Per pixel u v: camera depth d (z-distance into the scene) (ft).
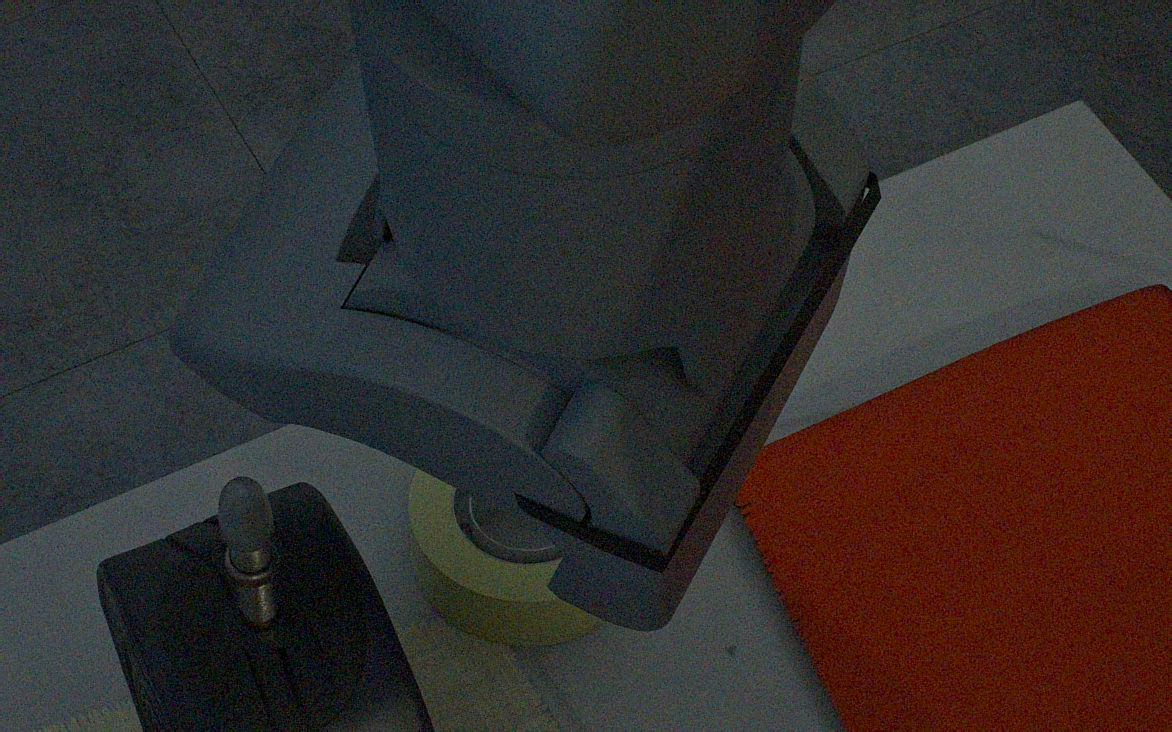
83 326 5.240
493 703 1.934
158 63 5.696
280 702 1.631
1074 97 5.670
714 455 1.489
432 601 1.977
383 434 1.492
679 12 0.971
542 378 1.400
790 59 1.169
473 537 1.976
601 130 1.022
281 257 1.539
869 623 1.952
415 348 1.413
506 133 1.119
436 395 1.395
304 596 1.661
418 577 1.985
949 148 5.568
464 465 1.468
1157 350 2.116
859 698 1.915
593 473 1.368
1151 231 2.233
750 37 1.033
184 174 5.495
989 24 5.806
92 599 1.989
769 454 2.040
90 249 5.365
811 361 2.140
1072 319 2.135
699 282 1.297
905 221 2.235
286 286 1.513
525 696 1.938
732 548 2.026
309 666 1.640
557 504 1.447
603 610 1.620
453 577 1.927
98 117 5.595
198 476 2.061
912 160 5.544
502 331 1.333
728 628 1.981
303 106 5.618
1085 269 2.205
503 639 1.958
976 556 1.989
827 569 1.982
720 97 1.081
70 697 1.935
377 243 1.526
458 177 1.183
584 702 1.940
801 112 1.447
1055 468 2.038
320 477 2.062
